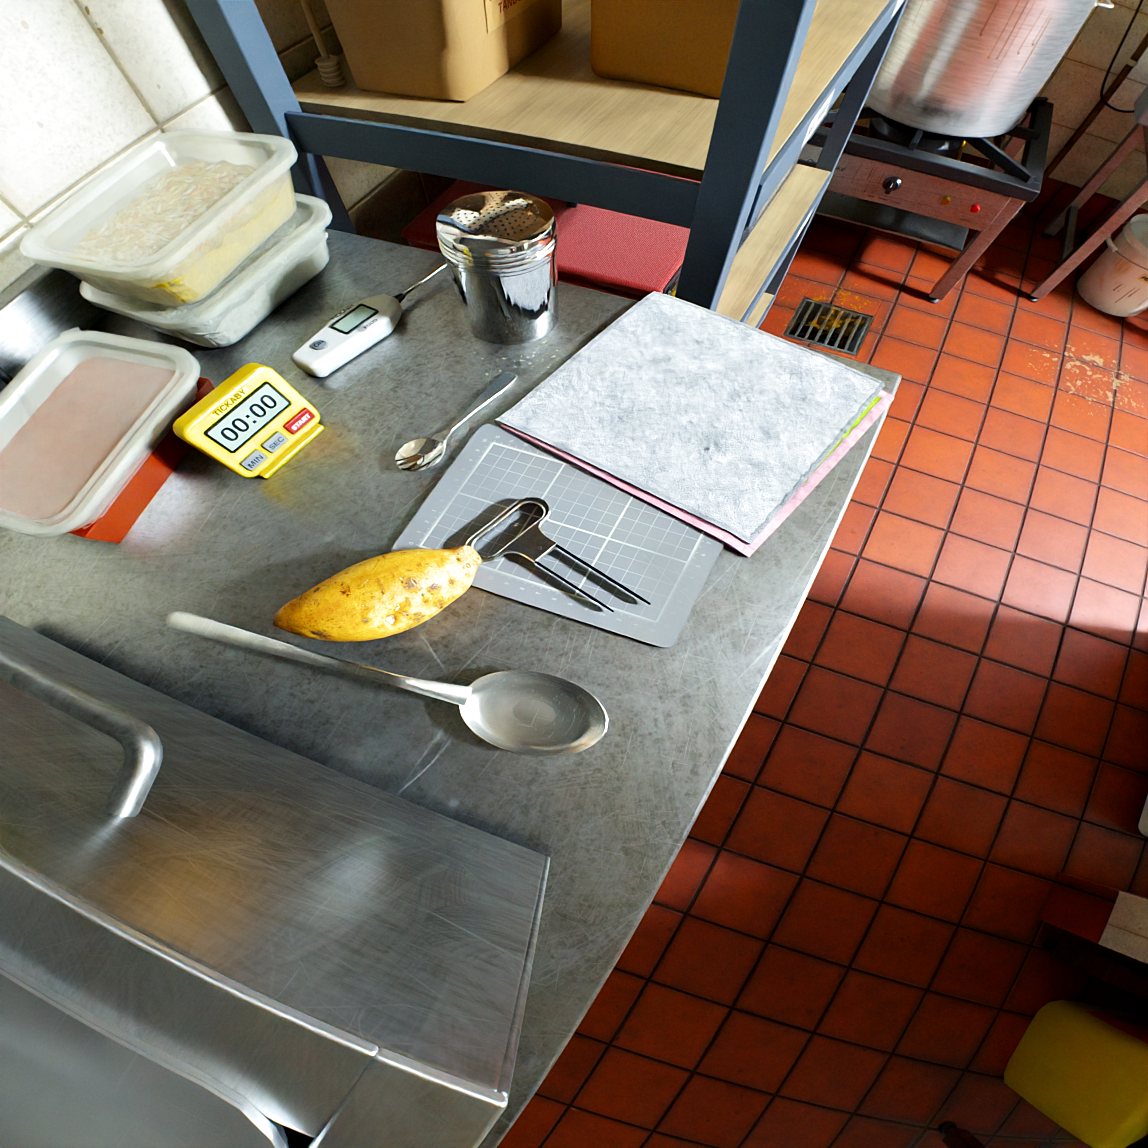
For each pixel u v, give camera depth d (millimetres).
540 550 342
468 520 359
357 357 414
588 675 327
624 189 424
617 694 323
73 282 402
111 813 153
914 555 1245
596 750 312
